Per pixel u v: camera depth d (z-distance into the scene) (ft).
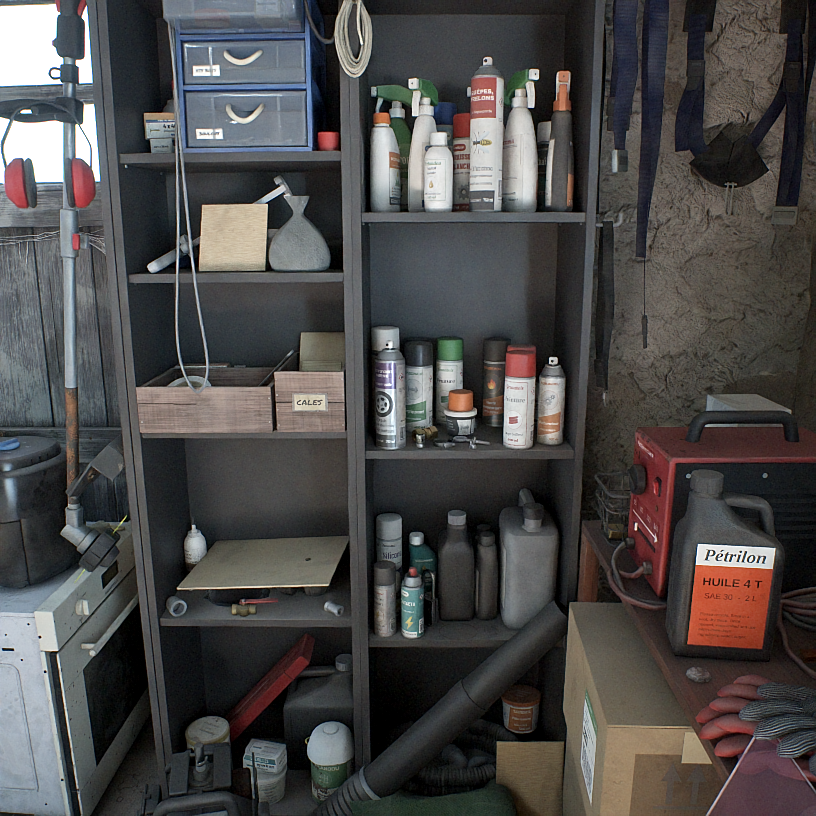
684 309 5.964
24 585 5.895
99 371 7.219
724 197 5.760
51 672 5.623
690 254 5.891
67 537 5.643
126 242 4.791
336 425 5.005
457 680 6.541
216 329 5.822
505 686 5.187
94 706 6.116
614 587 4.011
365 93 5.138
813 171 5.729
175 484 5.804
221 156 4.656
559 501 5.602
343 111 4.553
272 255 4.849
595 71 4.489
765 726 2.435
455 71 5.370
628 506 6.388
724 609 3.297
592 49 4.489
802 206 5.758
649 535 4.030
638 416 6.198
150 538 5.236
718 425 4.600
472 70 5.368
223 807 4.734
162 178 5.479
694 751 3.302
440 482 6.108
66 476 6.105
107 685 6.369
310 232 4.821
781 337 6.006
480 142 4.659
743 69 5.576
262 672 6.533
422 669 6.516
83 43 4.888
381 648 6.470
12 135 6.732
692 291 5.947
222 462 6.078
